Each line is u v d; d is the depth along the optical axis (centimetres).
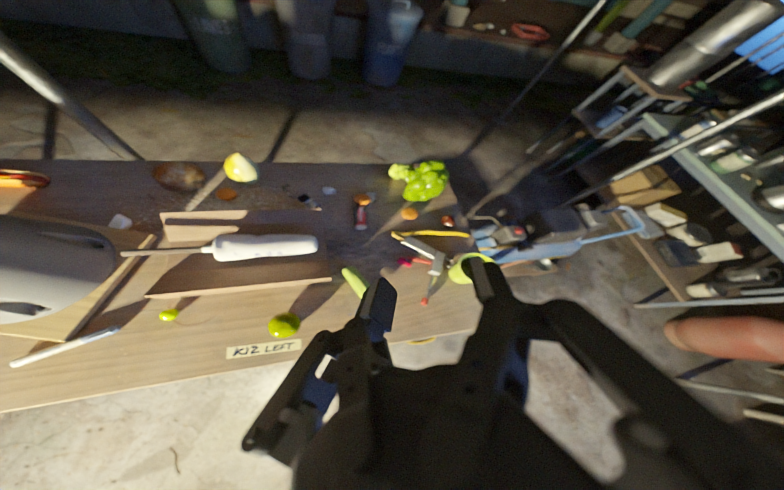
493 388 6.3
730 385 148.1
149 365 42.0
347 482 6.4
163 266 50.0
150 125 162.5
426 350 125.4
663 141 141.1
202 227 51.9
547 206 196.3
